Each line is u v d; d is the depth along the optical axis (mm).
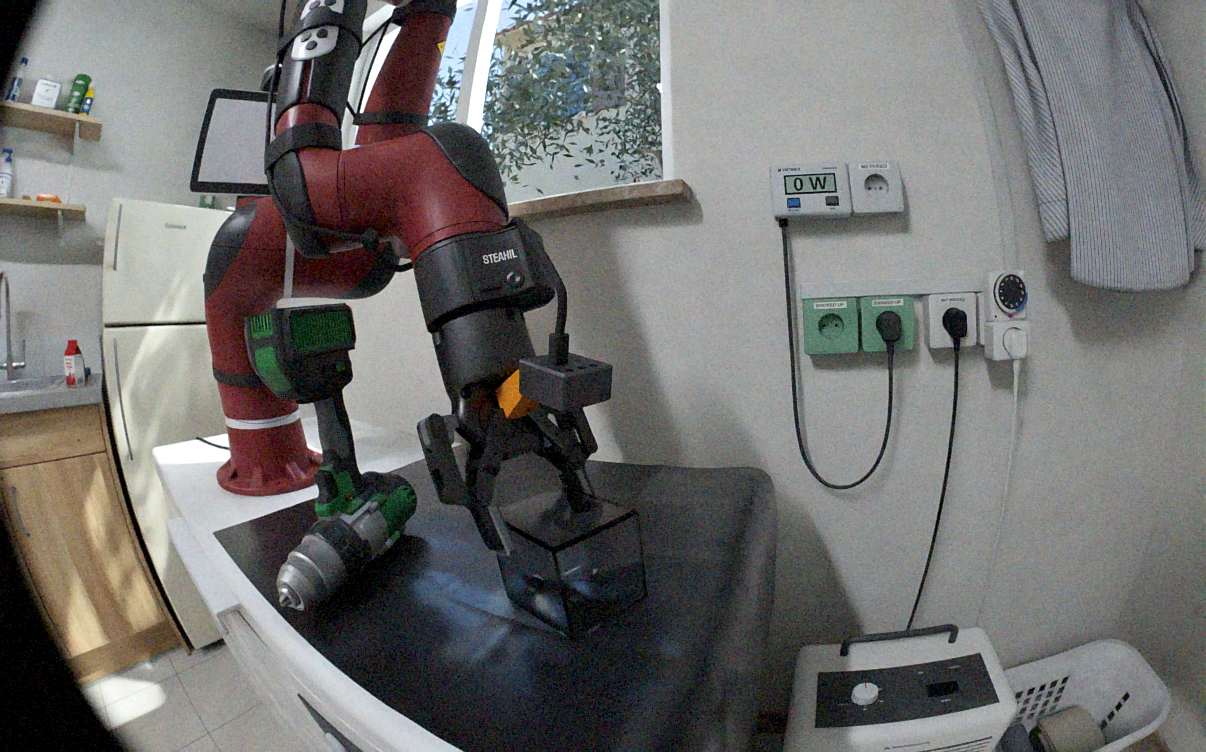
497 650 204
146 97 564
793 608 728
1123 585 531
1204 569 303
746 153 748
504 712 150
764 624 418
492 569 311
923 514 677
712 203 762
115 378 387
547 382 248
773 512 531
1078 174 479
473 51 1012
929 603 665
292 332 227
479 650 199
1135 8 413
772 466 741
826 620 713
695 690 188
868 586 696
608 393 275
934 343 637
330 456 270
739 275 752
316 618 174
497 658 197
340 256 431
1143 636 399
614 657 214
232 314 328
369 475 320
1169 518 471
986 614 630
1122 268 464
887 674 444
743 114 748
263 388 374
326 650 148
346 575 219
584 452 346
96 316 462
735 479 533
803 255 728
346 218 263
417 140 294
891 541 689
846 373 713
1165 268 441
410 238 294
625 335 798
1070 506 597
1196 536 363
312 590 177
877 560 694
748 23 743
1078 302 606
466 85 1013
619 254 800
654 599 286
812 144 722
